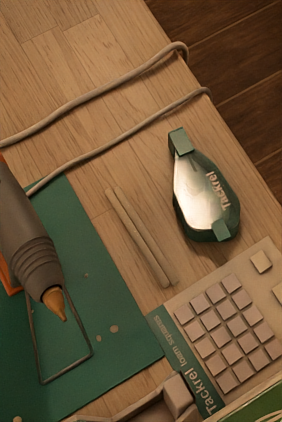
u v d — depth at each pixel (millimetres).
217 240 848
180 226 857
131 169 886
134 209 866
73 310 757
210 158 891
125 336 806
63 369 791
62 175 880
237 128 2043
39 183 871
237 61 2127
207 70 2115
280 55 2134
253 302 822
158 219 861
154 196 872
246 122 2050
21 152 895
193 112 915
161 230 856
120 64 942
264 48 2143
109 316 815
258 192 873
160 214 863
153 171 884
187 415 745
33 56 947
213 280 832
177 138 876
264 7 2200
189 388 746
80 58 946
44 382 785
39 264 698
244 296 821
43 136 903
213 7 2199
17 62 944
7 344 804
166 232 855
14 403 780
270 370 793
